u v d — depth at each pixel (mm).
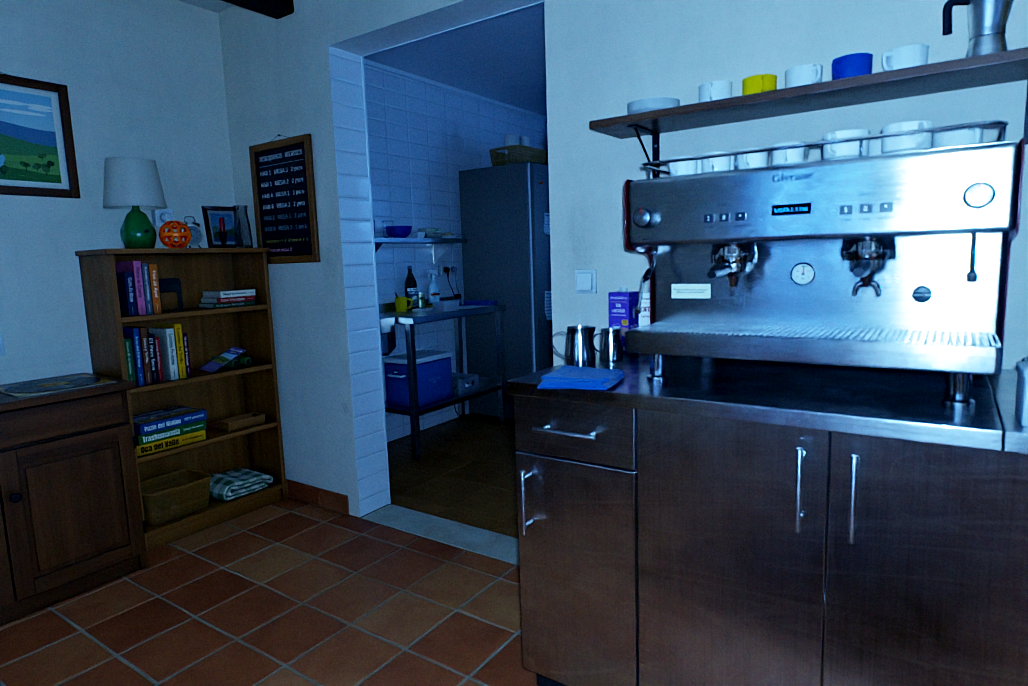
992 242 1234
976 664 1114
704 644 1404
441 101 4522
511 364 4580
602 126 1816
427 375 3980
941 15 1522
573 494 1552
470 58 3964
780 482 1266
